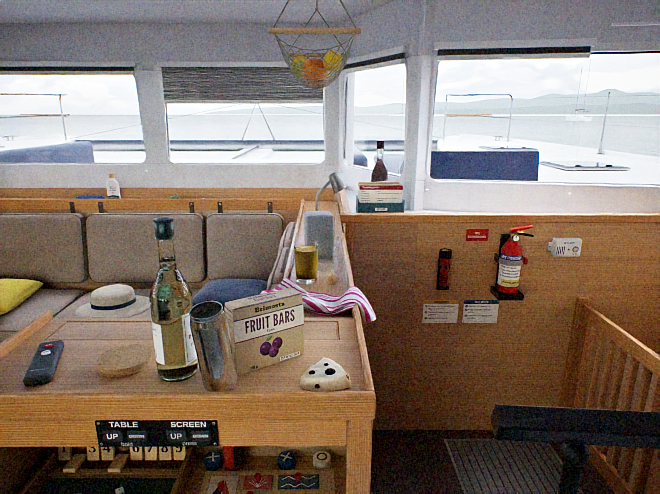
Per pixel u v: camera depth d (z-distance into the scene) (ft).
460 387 6.800
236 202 8.603
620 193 6.266
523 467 6.257
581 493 5.827
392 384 6.782
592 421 1.529
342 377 2.710
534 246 6.209
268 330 2.911
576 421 1.531
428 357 6.662
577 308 6.395
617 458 7.077
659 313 6.486
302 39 8.273
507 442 6.734
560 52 5.880
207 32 8.236
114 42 8.275
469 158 7.873
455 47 6.026
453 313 6.466
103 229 8.457
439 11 6.033
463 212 6.599
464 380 6.768
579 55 5.826
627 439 1.515
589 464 6.311
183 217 8.459
